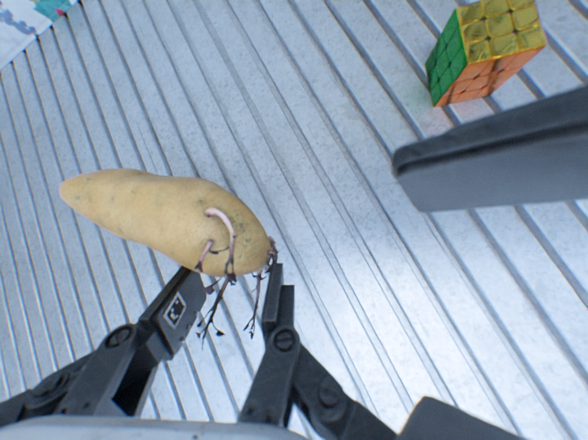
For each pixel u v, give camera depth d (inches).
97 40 13.34
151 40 12.32
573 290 7.16
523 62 6.54
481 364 7.52
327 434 2.36
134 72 12.41
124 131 12.21
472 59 6.38
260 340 9.39
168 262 10.80
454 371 7.68
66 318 12.02
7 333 12.98
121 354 2.81
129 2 12.98
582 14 7.91
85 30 13.67
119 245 11.60
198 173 11.39
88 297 11.79
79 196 3.86
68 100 13.48
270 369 2.58
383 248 8.57
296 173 9.66
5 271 13.48
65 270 12.34
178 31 11.92
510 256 7.59
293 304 3.76
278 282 3.87
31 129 14.32
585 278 7.08
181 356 10.20
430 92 8.60
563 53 7.86
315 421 2.47
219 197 3.99
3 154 14.58
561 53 7.90
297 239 9.39
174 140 11.35
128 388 3.16
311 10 10.17
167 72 11.85
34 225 13.23
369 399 8.64
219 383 9.65
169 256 3.87
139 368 3.22
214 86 11.63
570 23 7.77
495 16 6.33
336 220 9.08
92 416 2.16
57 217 12.84
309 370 2.74
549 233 7.40
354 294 9.11
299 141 9.78
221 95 10.92
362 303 8.57
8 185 14.11
